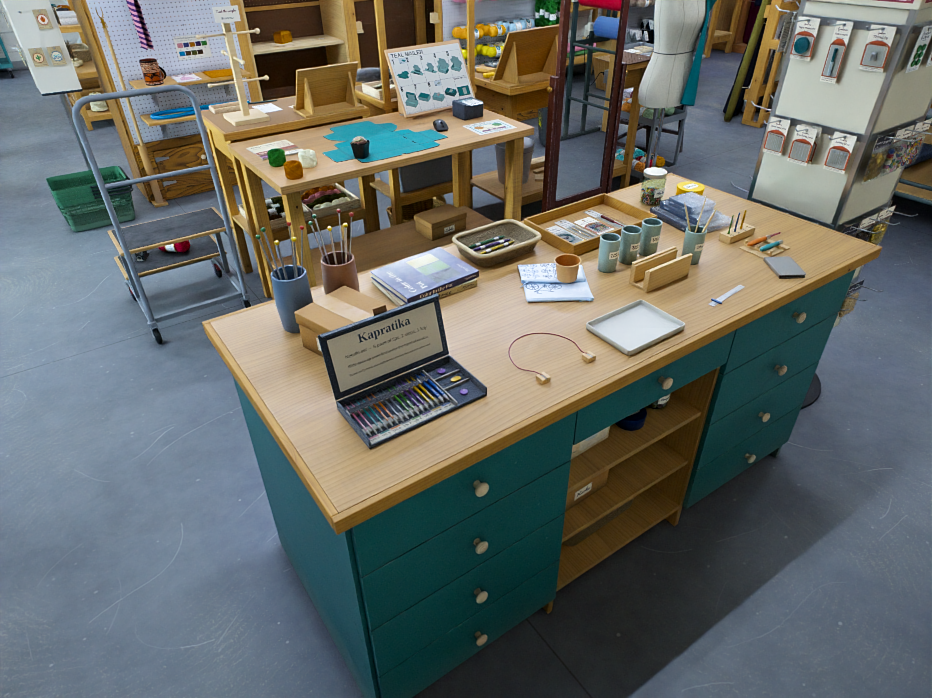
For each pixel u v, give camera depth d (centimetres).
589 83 345.9
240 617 196.3
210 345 314.7
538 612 195.9
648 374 156.6
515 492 147.5
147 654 187.7
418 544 135.1
